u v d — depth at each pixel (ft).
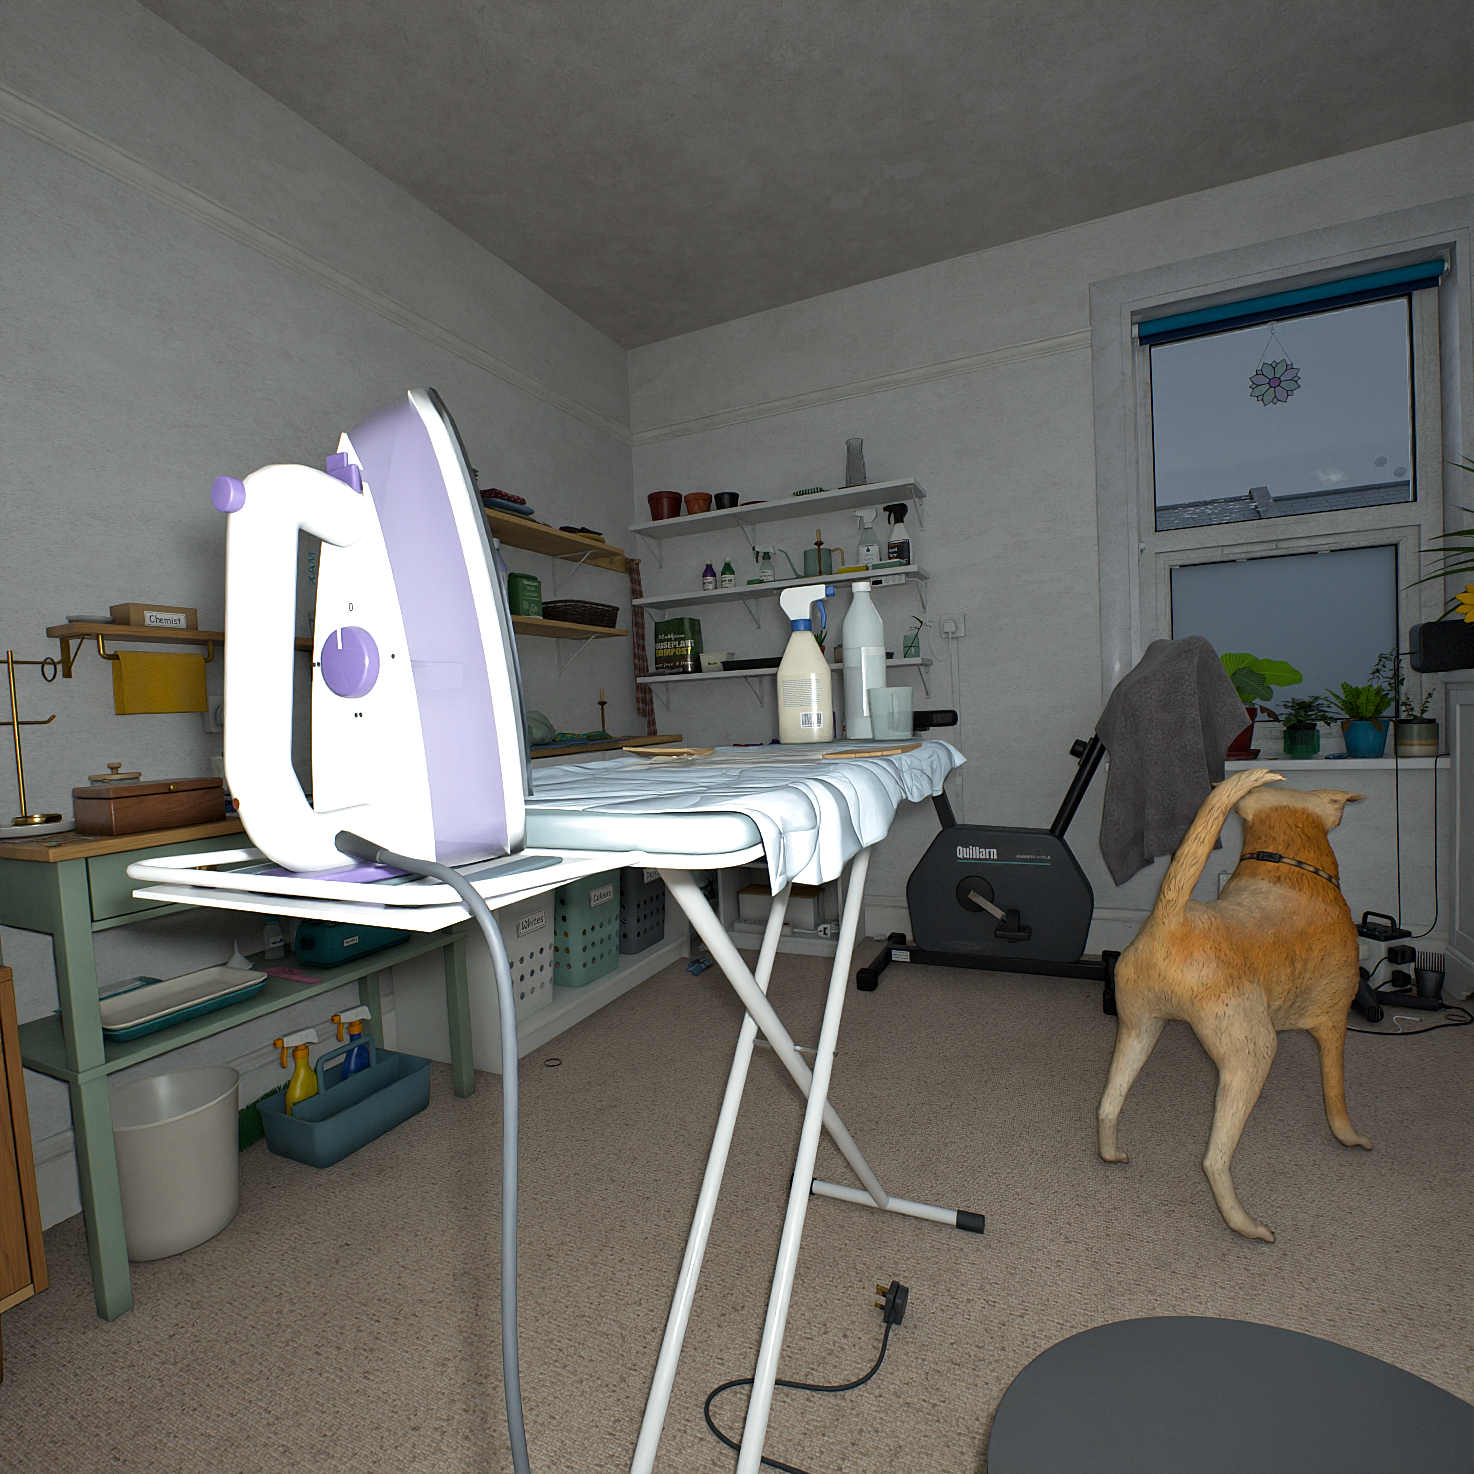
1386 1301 3.692
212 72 5.862
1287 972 4.574
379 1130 5.716
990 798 9.485
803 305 10.078
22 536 4.774
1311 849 5.006
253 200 6.168
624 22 5.824
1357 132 7.271
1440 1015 6.850
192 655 5.414
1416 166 7.333
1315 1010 4.872
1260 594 8.617
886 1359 3.555
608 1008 8.118
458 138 6.929
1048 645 9.088
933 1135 5.424
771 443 10.395
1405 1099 5.504
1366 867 7.905
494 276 8.743
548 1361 3.631
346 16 5.623
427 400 1.539
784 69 6.346
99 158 5.131
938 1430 3.180
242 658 1.186
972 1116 5.647
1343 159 7.575
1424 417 7.771
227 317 5.974
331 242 6.826
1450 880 7.362
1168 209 8.260
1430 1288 3.750
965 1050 6.731
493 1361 3.642
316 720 1.457
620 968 8.497
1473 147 7.137
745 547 10.657
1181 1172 4.834
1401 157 7.377
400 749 1.365
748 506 9.823
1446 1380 3.234
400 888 1.066
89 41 5.098
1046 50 6.243
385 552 1.361
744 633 10.749
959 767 9.569
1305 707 7.882
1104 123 7.093
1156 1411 1.734
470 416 8.369
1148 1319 2.000
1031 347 8.870
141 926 5.352
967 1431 3.167
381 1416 3.358
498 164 7.295
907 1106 5.839
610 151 7.206
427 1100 6.139
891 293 9.586
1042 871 7.979
